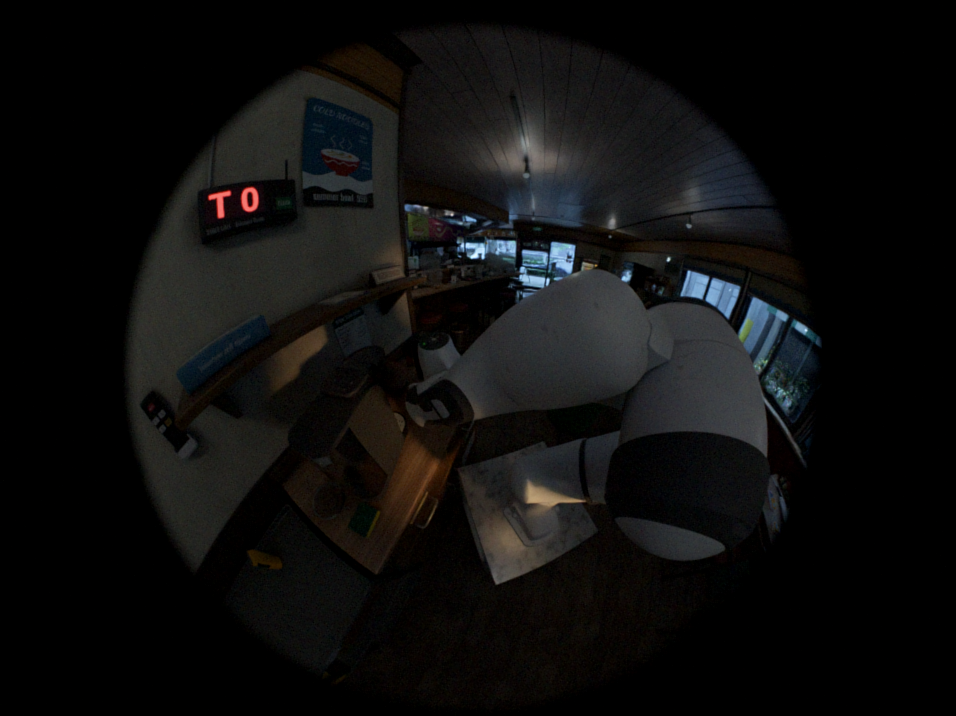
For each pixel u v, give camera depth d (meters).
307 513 0.302
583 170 1.071
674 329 0.077
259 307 0.273
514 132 0.714
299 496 0.333
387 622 0.310
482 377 0.176
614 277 0.086
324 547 0.274
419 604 0.490
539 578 0.615
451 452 0.647
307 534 0.286
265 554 0.151
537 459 0.306
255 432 0.291
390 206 0.576
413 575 0.554
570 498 0.232
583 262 5.125
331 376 0.352
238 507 0.180
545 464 0.283
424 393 0.255
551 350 0.103
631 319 0.075
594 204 1.949
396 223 0.650
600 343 0.080
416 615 0.428
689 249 1.487
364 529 0.299
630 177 0.844
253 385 0.289
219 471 0.159
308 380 0.471
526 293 6.055
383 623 0.300
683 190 0.538
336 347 0.564
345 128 0.205
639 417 0.077
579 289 0.088
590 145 0.639
